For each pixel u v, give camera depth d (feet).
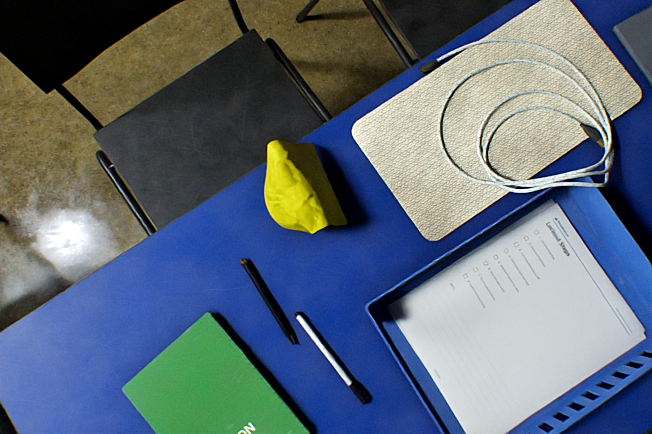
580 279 2.437
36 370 2.377
